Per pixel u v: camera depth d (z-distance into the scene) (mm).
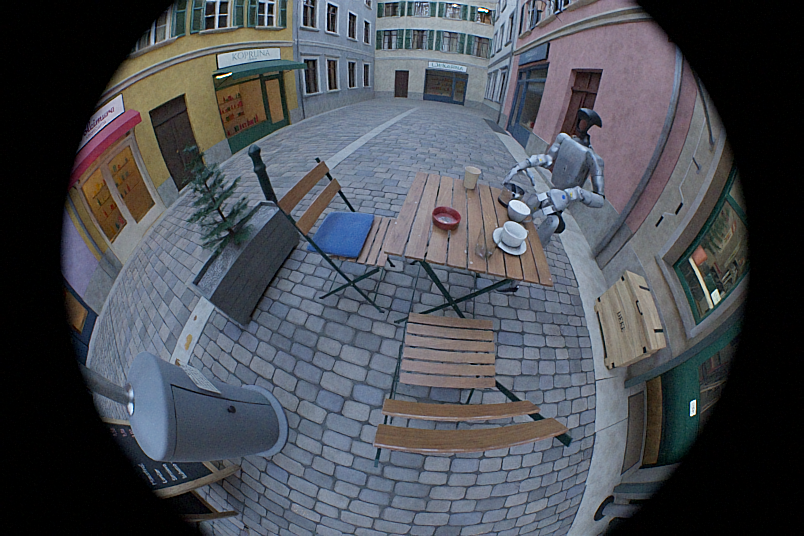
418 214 738
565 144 668
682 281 487
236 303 942
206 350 855
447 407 382
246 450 364
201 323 970
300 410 776
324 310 1210
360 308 1243
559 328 1153
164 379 185
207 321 1002
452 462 639
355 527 299
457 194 858
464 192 876
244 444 363
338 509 384
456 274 1458
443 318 732
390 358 1042
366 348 1076
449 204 797
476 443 231
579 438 566
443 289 780
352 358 1024
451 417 334
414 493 505
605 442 445
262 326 1079
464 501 445
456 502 445
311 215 799
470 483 529
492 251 632
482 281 1424
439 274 1451
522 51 3248
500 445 214
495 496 438
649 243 858
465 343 666
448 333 692
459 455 663
